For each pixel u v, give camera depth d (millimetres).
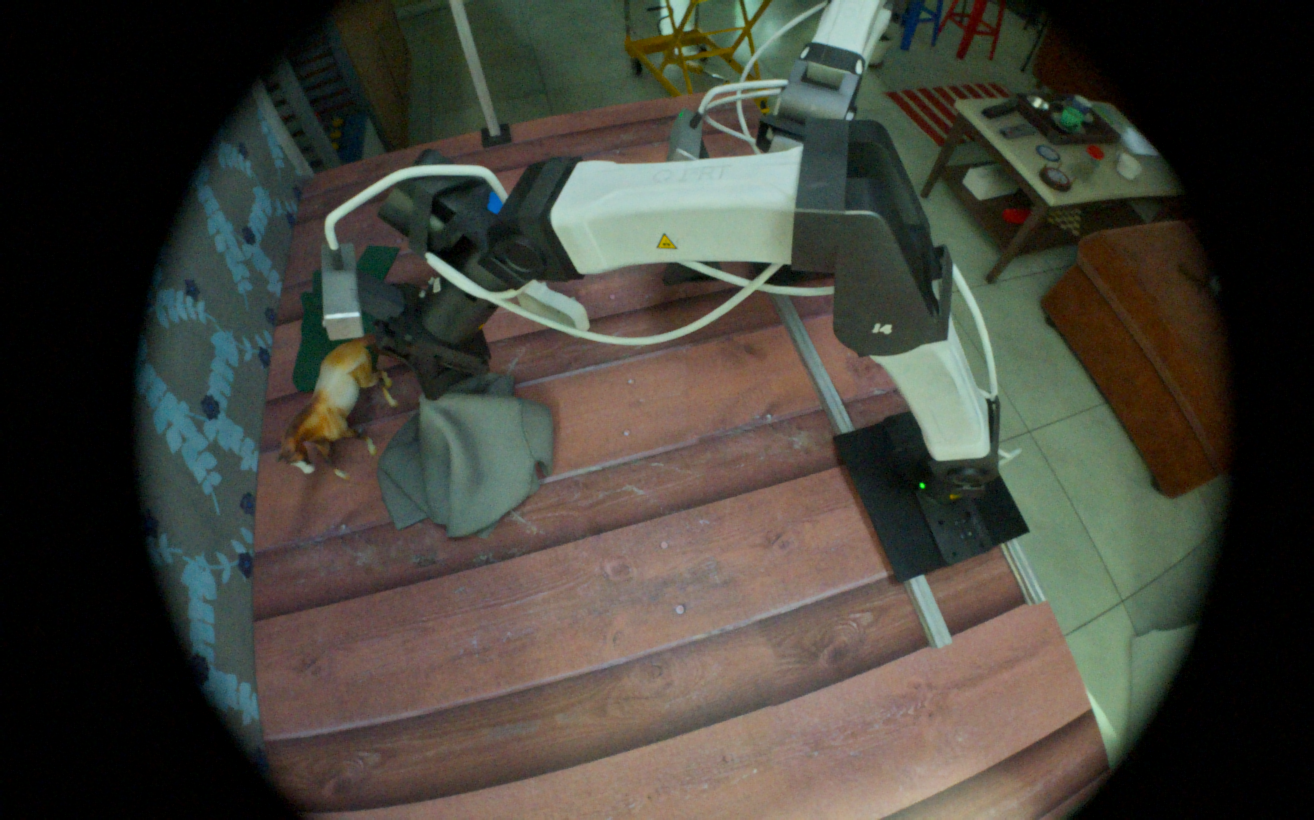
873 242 248
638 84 2351
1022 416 1538
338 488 604
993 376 444
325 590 546
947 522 563
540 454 600
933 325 292
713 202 277
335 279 342
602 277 766
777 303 731
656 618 546
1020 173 1501
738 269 779
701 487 615
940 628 525
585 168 320
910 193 292
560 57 2486
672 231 302
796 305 748
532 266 339
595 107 2251
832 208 239
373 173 887
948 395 387
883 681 518
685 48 2539
